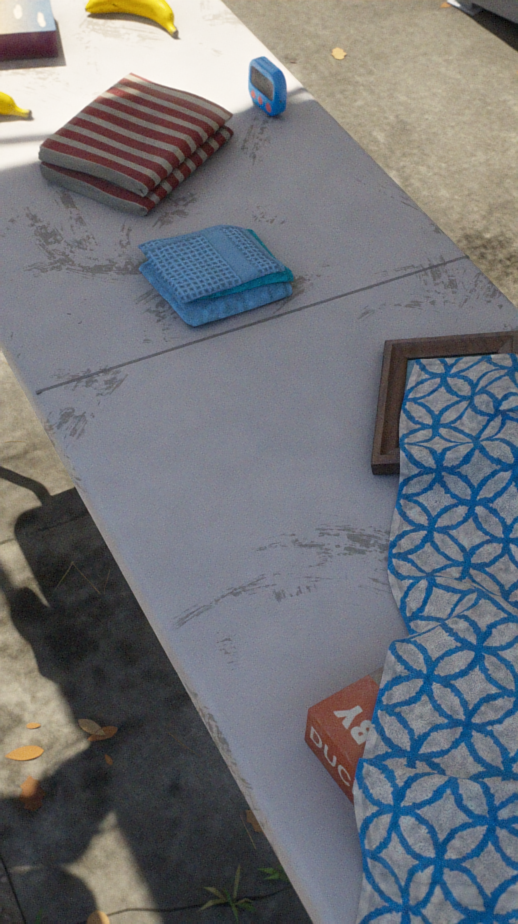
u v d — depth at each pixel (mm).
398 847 999
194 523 1276
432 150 3060
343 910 1011
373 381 1430
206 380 1418
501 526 1281
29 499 2250
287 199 1657
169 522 1276
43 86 1815
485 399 1324
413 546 1264
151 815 1851
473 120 3159
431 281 1556
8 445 2336
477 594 1171
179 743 1933
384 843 1013
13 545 2178
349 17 3482
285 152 1731
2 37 1828
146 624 2080
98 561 2163
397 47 3384
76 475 1325
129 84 1737
